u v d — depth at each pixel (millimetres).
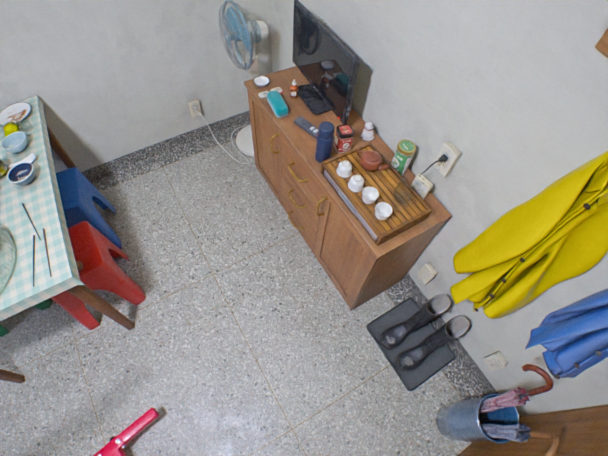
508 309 1145
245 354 1790
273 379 1733
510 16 861
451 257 1564
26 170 1385
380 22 1310
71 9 1485
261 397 1684
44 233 1249
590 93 770
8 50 1457
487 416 1490
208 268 2031
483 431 1285
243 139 2532
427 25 1123
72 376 1664
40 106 1665
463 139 1213
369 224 1293
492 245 1106
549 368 1099
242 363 1765
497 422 1401
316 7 1632
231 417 1627
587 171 756
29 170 1387
